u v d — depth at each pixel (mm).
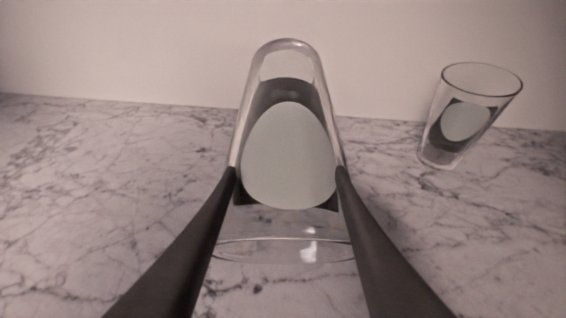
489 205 334
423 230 317
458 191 354
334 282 282
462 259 288
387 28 365
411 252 299
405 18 351
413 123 467
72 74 591
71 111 607
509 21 327
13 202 410
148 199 391
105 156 475
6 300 299
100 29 481
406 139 438
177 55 484
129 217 370
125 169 444
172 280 59
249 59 455
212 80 509
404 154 413
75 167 459
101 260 325
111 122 557
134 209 379
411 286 56
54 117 594
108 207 386
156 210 374
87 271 316
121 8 438
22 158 492
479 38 348
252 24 406
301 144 117
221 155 449
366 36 380
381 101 456
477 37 348
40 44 544
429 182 369
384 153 419
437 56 378
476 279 272
